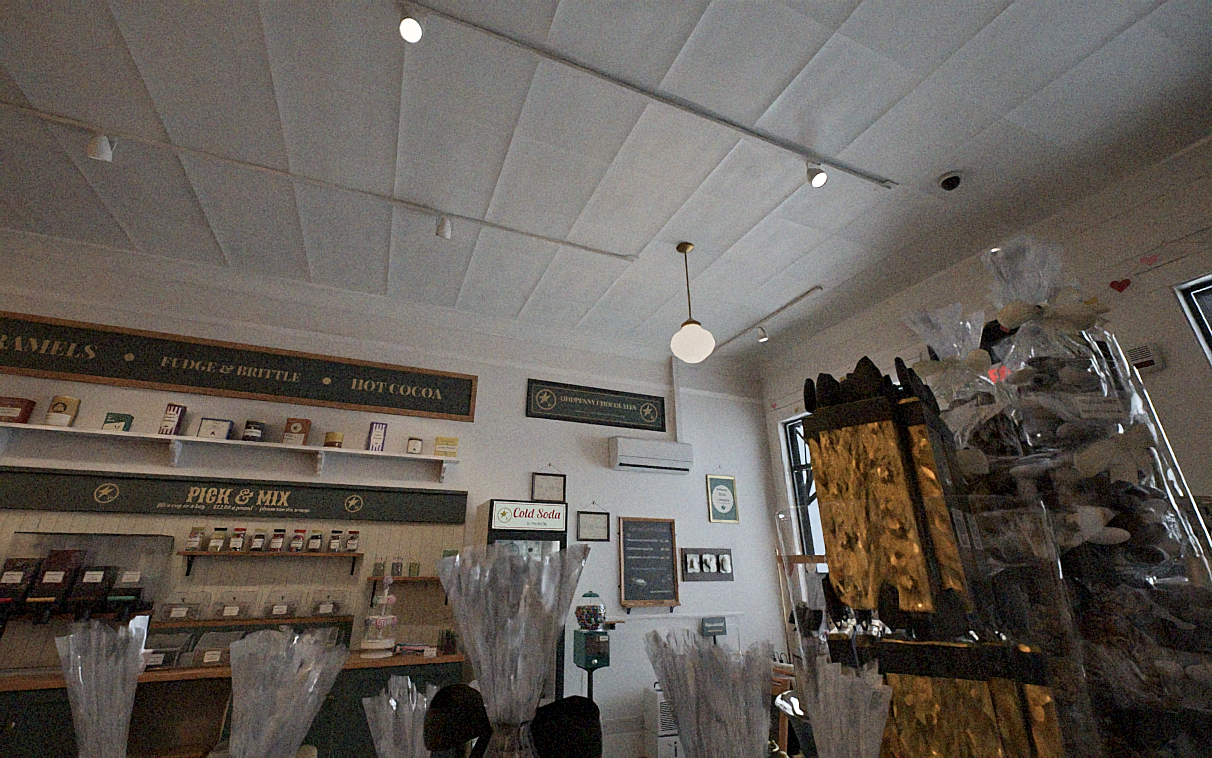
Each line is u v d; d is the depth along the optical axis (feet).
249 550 11.574
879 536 0.974
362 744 9.855
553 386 16.117
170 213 11.164
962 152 9.448
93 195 10.635
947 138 9.134
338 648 11.043
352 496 12.661
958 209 10.949
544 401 15.815
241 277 13.385
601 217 11.247
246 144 9.332
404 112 8.638
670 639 14.759
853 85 8.135
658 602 14.955
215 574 11.192
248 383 12.768
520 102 8.442
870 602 0.954
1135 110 8.538
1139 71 7.885
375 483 13.163
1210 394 8.794
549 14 7.088
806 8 7.002
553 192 10.497
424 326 15.159
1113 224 10.413
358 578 12.210
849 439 1.060
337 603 11.450
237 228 11.673
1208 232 9.142
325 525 12.323
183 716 10.239
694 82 8.078
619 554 15.064
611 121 8.814
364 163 9.738
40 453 10.830
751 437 18.573
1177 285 9.408
